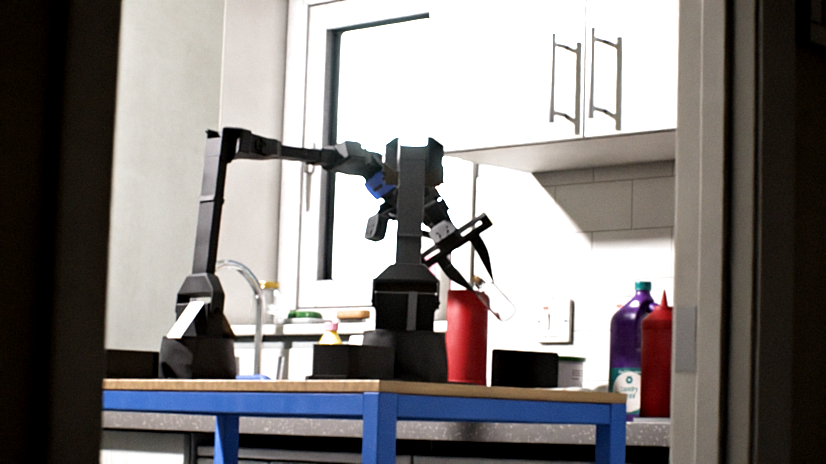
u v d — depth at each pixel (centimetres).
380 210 370.4
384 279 299.8
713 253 212.2
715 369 210.4
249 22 496.6
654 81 356.5
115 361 330.5
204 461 396.2
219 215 342.9
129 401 311.8
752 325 209.3
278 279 498.2
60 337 142.6
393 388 265.9
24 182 142.9
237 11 493.8
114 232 462.4
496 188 423.3
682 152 217.7
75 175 144.4
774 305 210.7
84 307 144.7
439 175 320.0
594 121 365.2
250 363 471.2
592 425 321.6
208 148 346.2
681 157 217.7
